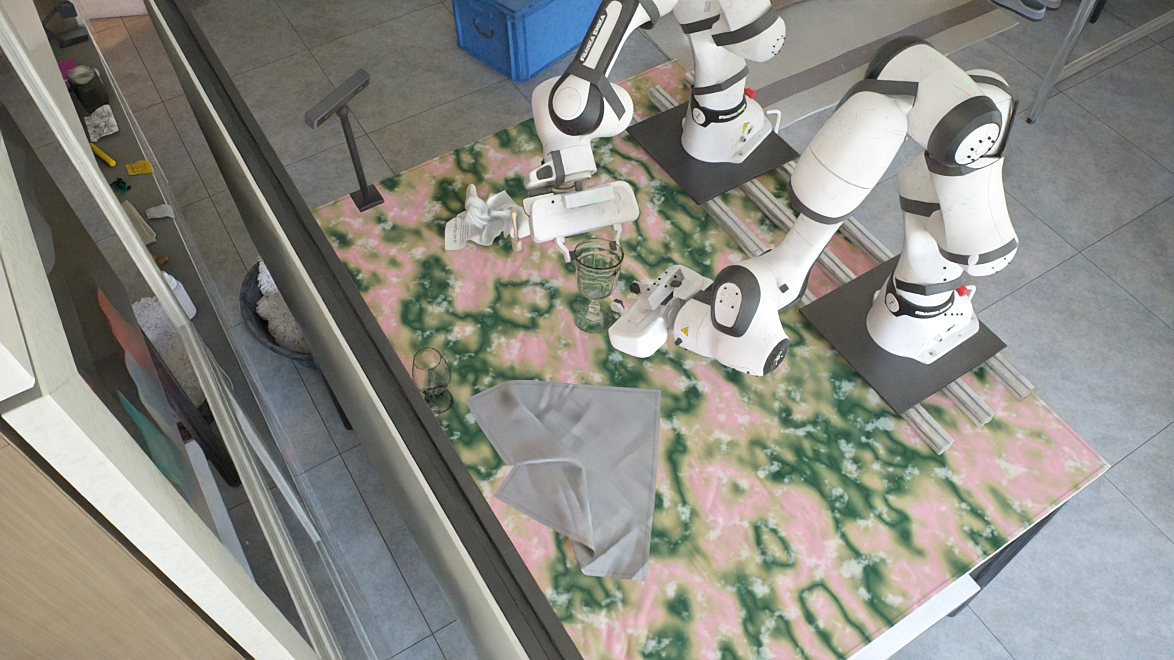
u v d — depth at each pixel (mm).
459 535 843
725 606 1515
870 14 3819
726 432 1710
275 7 3867
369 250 1977
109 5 3779
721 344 1452
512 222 2021
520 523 1603
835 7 3848
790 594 1527
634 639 1483
